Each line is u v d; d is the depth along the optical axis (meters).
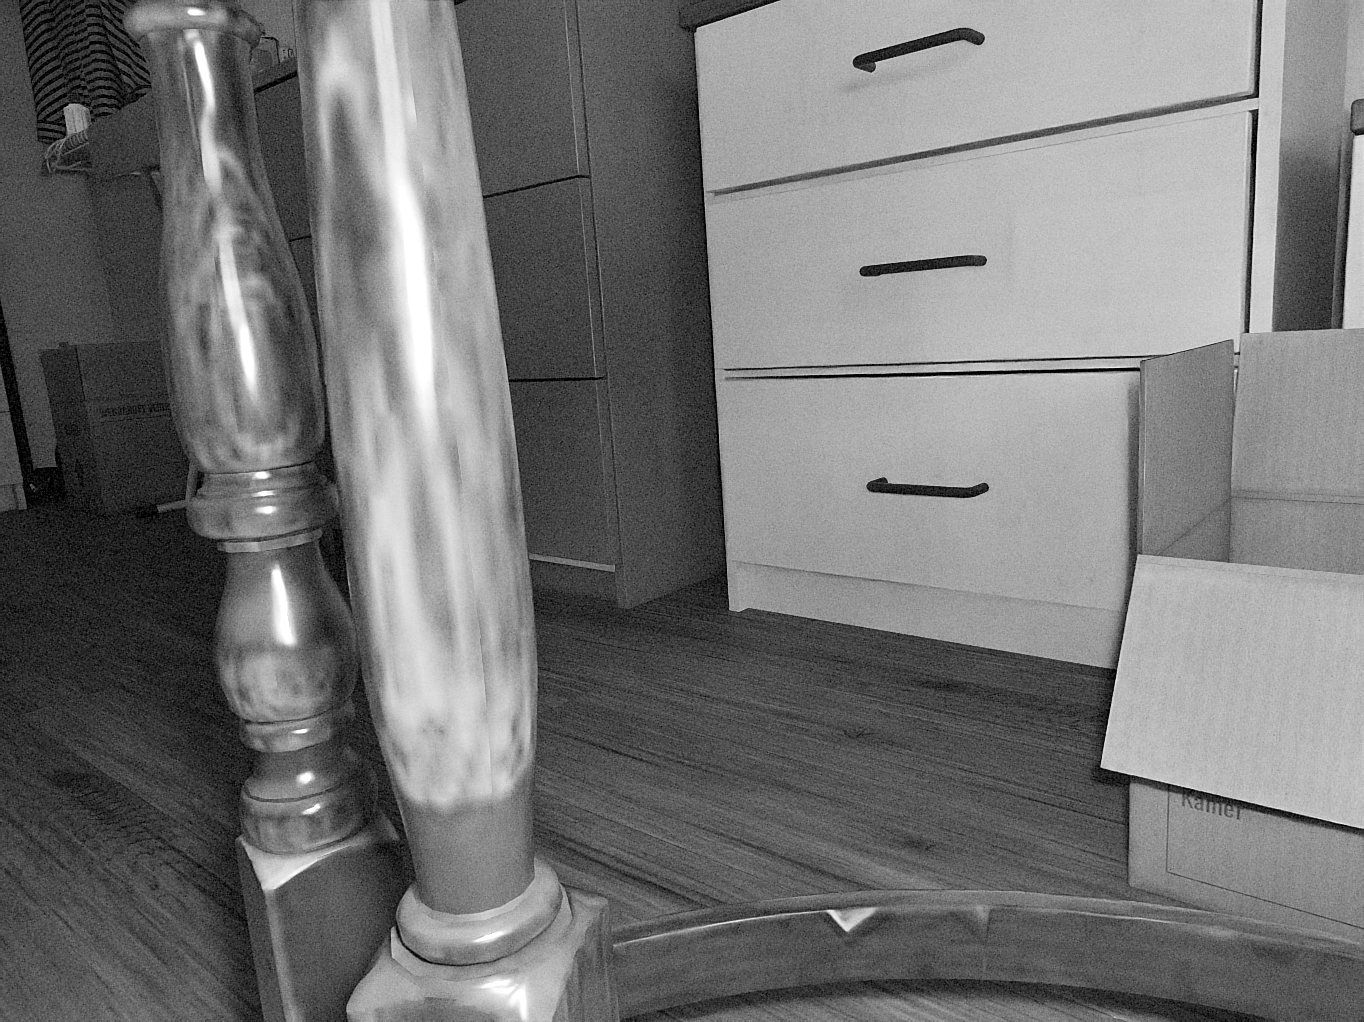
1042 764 0.748
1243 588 0.508
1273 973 0.342
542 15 1.119
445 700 0.167
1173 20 0.764
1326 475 0.680
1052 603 0.936
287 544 0.273
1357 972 0.329
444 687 0.166
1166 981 0.358
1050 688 0.894
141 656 1.185
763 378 1.204
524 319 1.237
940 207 0.915
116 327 3.207
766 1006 0.503
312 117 0.154
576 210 1.142
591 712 0.912
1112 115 0.805
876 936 0.376
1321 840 0.510
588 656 1.072
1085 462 0.872
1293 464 0.693
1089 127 0.871
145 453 2.366
